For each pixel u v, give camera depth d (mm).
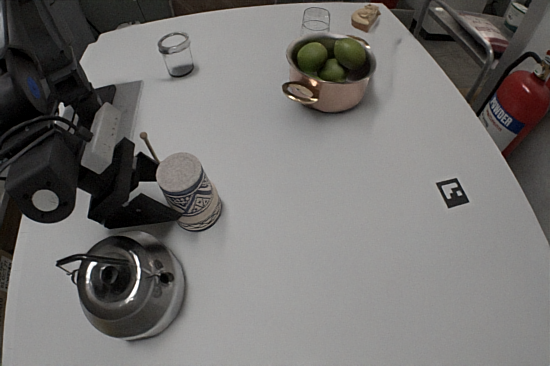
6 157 218
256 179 485
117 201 312
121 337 305
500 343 319
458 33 962
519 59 545
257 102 585
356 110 572
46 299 365
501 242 407
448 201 454
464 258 398
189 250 418
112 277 310
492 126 634
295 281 393
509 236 412
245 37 729
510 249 399
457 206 449
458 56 2266
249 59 670
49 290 373
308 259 410
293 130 542
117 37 774
